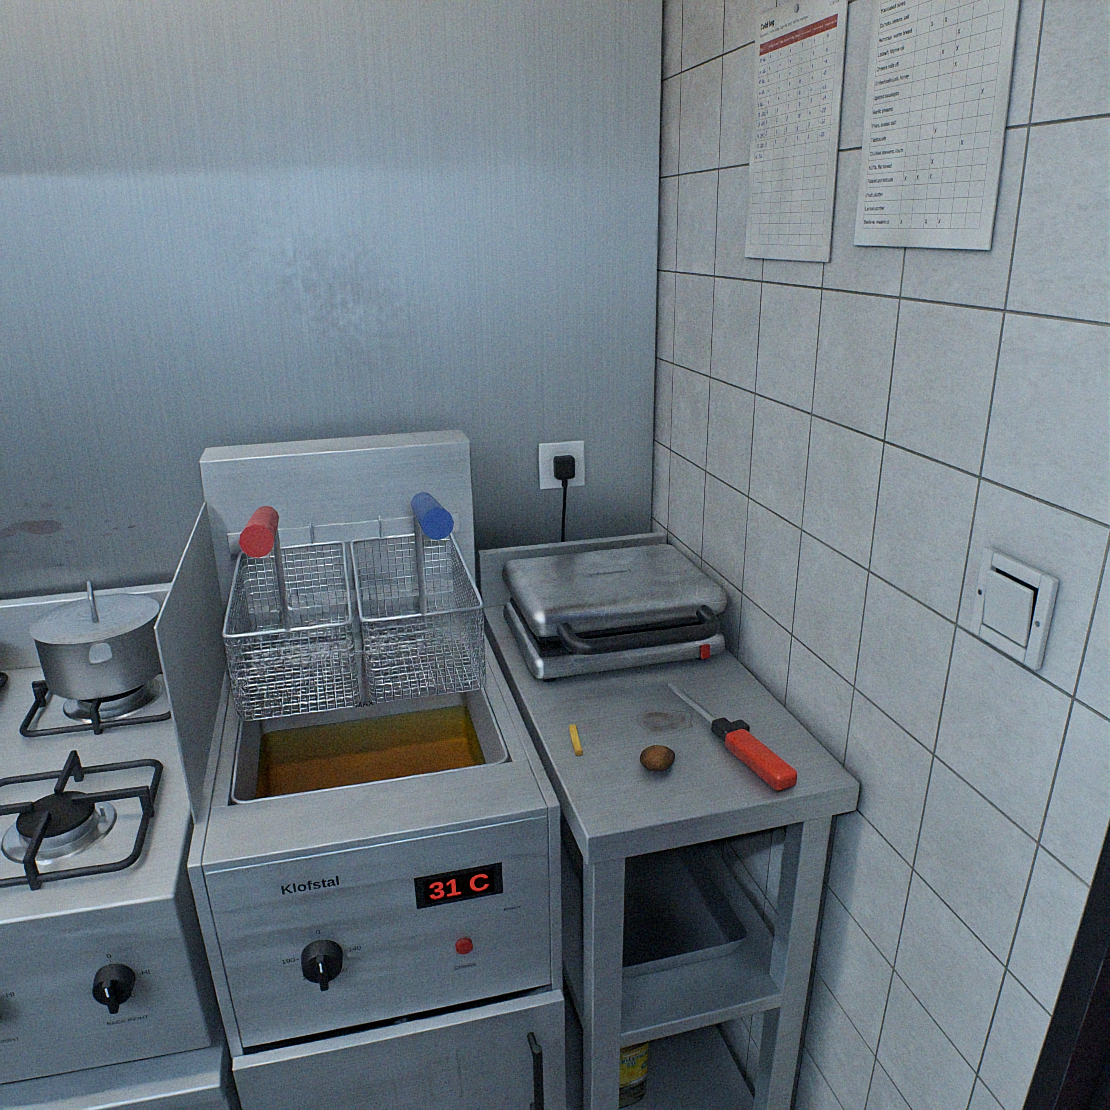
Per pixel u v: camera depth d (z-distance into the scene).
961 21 0.732
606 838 0.938
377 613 1.328
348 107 1.269
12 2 1.113
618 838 0.942
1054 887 0.740
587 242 1.430
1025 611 0.730
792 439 1.109
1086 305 0.651
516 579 1.315
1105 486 0.652
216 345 1.333
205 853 0.891
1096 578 0.669
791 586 1.151
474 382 1.460
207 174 1.250
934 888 0.908
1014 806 0.781
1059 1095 0.749
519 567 1.351
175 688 0.909
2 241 1.207
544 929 1.025
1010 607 0.748
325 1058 0.980
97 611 1.224
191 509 1.406
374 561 1.359
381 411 1.435
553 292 1.444
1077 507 0.681
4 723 1.209
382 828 0.930
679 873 1.368
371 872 0.933
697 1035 1.481
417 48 1.266
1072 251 0.657
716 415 1.322
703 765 1.053
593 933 1.015
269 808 0.963
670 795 0.997
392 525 1.300
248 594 1.268
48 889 0.895
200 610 1.115
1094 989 0.703
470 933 0.997
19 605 1.332
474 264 1.395
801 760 1.059
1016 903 0.788
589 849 0.937
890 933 0.996
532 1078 1.080
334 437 1.429
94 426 1.324
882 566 0.948
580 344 1.486
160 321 1.300
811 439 1.064
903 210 0.841
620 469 1.584
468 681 1.101
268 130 1.252
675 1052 1.449
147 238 1.257
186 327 1.313
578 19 1.310
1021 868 0.778
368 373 1.409
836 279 0.975
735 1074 1.406
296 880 0.911
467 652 1.207
